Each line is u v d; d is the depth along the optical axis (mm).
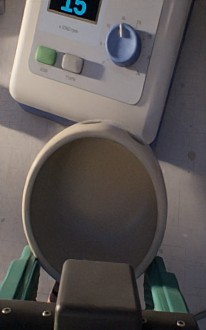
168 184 367
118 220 293
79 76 339
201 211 356
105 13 332
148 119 328
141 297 345
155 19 322
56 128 396
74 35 339
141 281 348
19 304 164
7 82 418
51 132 396
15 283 198
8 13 440
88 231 296
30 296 197
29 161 391
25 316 157
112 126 225
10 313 158
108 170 289
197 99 384
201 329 332
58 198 292
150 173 218
